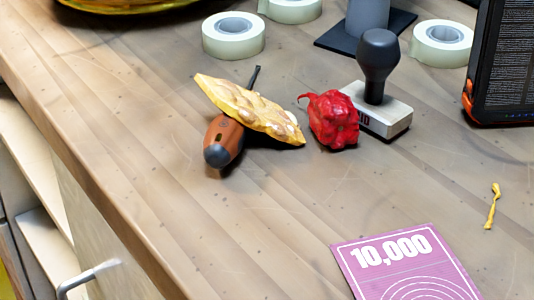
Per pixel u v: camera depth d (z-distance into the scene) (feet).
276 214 1.472
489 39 1.536
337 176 1.566
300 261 1.365
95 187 1.593
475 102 1.652
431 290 1.280
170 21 2.161
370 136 1.681
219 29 1.984
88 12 2.181
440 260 1.343
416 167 1.587
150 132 1.705
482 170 1.574
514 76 1.605
